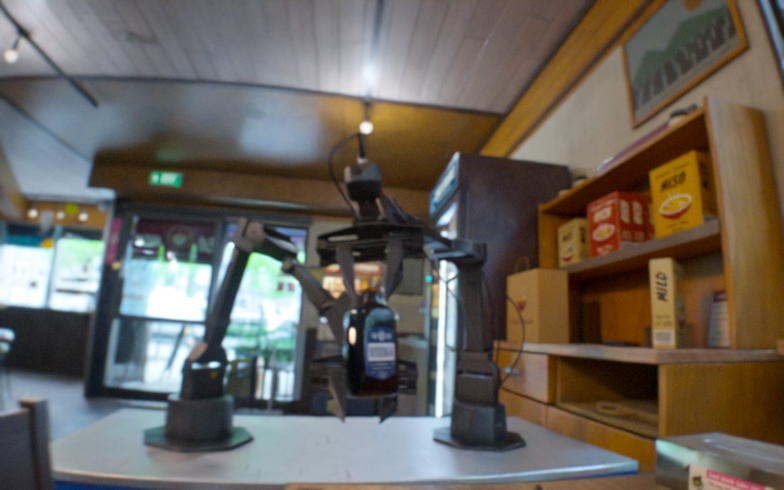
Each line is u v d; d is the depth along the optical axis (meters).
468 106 2.836
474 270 0.925
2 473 0.351
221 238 4.510
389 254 0.524
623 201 1.305
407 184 4.397
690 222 0.987
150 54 2.340
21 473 0.387
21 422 0.406
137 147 3.701
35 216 5.456
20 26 1.947
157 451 0.660
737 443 0.526
